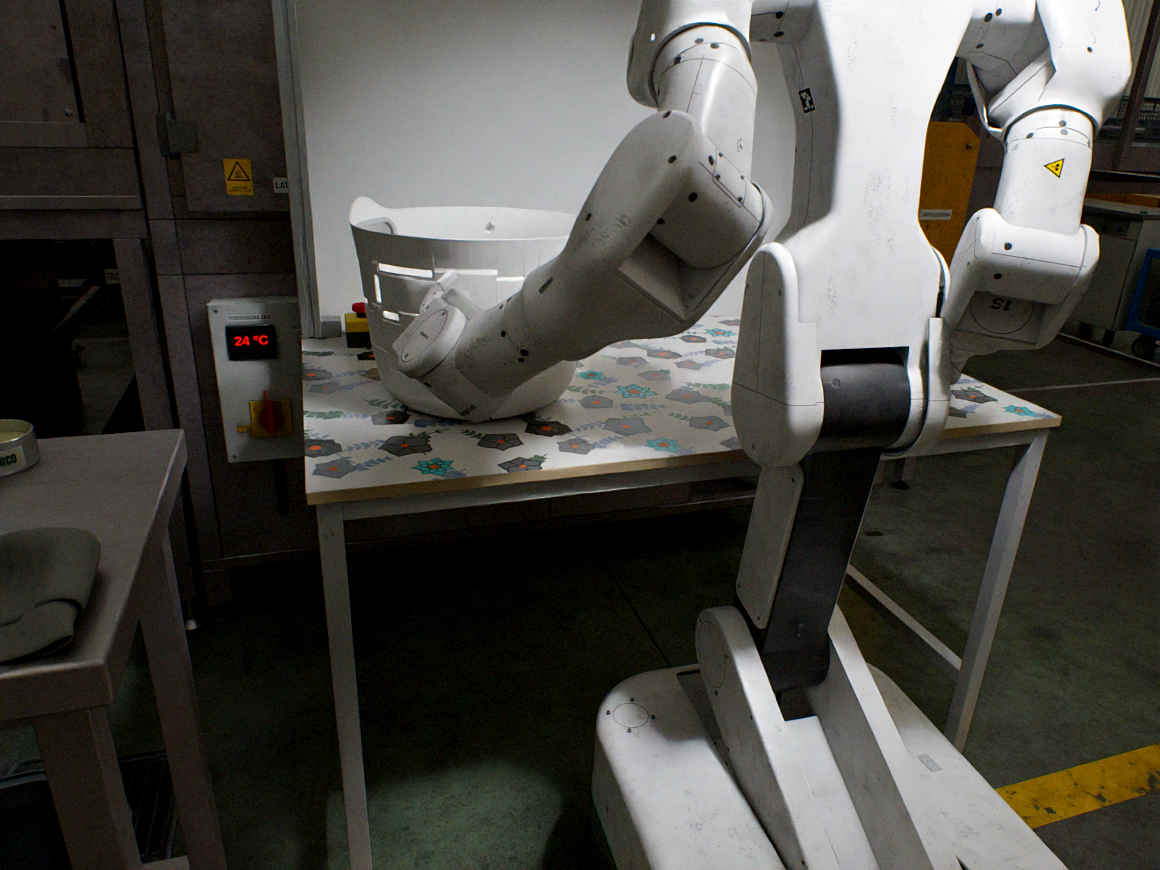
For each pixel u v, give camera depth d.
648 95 0.769
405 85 1.582
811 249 0.900
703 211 0.647
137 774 1.604
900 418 0.967
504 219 1.443
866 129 0.877
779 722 1.072
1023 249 0.865
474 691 1.842
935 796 1.117
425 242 1.101
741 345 1.011
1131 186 2.895
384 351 1.226
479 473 1.097
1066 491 2.976
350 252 1.663
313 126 1.557
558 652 1.986
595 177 1.767
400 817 1.510
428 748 1.675
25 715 0.573
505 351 0.745
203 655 1.918
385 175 1.630
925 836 1.001
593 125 1.725
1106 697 1.907
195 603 2.110
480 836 1.479
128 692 1.789
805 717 1.343
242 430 1.786
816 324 0.920
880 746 1.071
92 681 0.579
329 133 1.571
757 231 0.686
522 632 2.055
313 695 1.807
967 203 2.393
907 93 0.879
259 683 1.836
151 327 1.727
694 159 0.618
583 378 1.493
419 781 1.592
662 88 0.706
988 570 1.541
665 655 1.992
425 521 2.120
